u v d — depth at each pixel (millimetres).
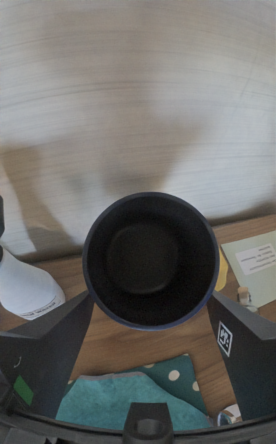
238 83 160
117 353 224
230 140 220
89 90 141
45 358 67
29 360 58
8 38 89
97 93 145
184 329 245
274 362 51
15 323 232
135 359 221
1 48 93
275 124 212
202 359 222
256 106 186
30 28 90
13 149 161
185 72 145
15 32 88
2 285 149
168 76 146
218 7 99
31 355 59
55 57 113
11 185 191
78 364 212
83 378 191
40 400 59
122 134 183
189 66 141
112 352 224
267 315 255
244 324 72
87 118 161
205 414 178
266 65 145
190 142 211
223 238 331
